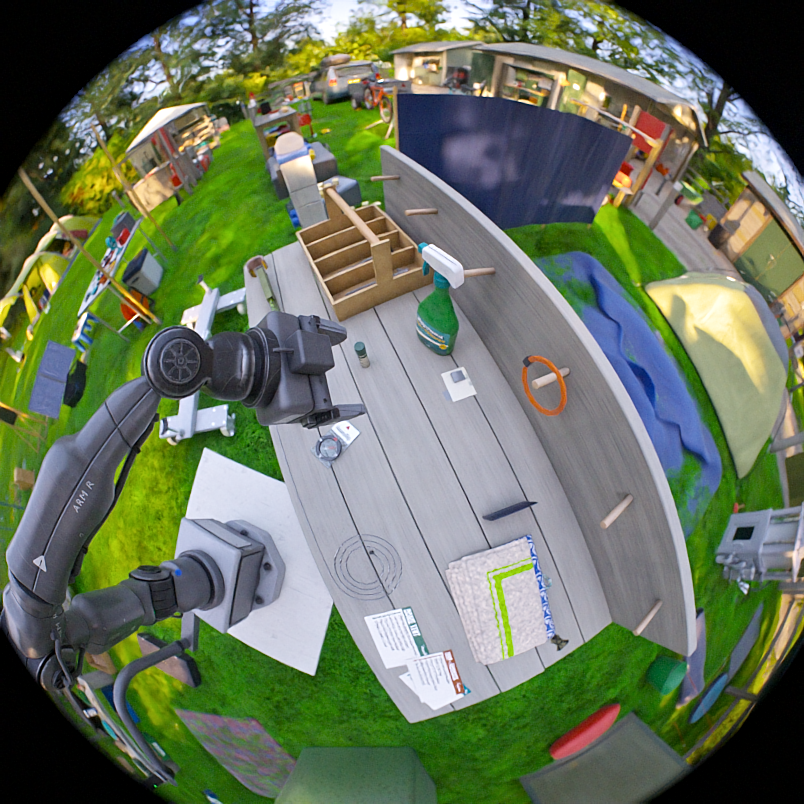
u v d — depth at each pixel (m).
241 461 1.288
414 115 0.778
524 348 0.490
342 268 0.734
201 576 0.338
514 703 0.848
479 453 0.569
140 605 0.173
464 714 0.848
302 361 0.196
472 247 0.487
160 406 1.411
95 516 0.080
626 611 0.361
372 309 0.689
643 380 1.325
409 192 0.596
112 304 1.911
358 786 0.398
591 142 0.995
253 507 0.590
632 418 0.297
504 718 0.825
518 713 0.802
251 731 0.727
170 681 0.771
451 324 0.526
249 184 2.435
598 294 1.590
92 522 0.078
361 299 0.641
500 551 0.478
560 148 1.073
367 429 0.590
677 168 3.128
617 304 1.472
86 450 0.081
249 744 0.660
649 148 1.389
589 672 0.868
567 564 0.483
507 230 1.885
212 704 0.749
